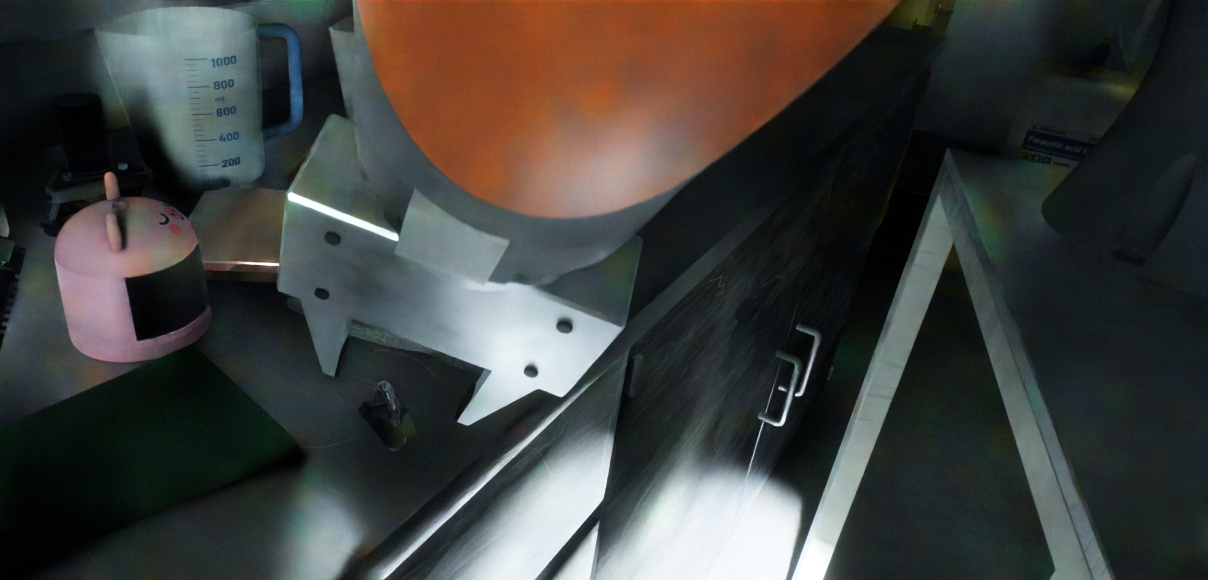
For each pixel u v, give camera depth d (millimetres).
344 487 440
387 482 445
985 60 2909
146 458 425
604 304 297
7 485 399
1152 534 457
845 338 2272
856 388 2074
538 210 205
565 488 648
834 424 1944
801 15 137
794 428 1722
